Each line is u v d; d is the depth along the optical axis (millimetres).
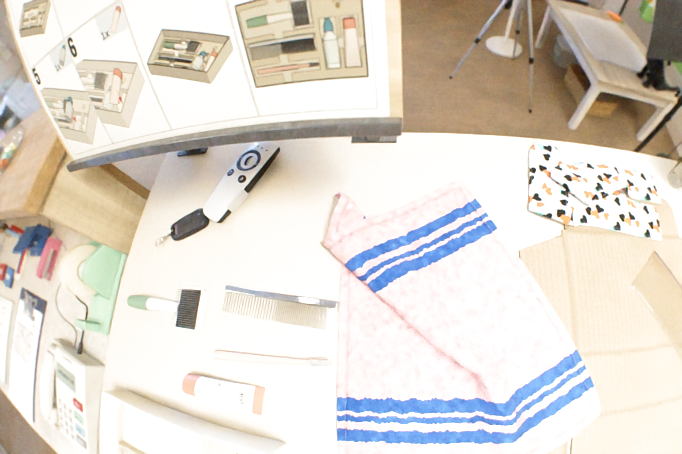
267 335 326
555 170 354
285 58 177
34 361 376
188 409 299
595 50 1047
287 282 347
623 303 287
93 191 334
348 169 397
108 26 144
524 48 1611
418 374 290
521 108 1407
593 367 267
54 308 421
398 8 148
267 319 333
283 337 323
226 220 390
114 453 259
